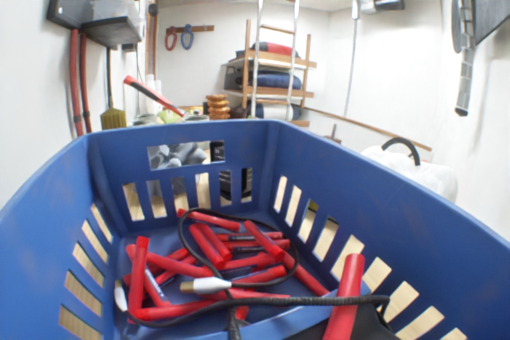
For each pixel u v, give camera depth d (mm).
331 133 1445
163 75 1893
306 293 158
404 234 98
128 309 108
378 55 1289
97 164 163
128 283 136
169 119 773
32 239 51
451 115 580
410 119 1158
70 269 78
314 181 182
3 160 64
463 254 58
